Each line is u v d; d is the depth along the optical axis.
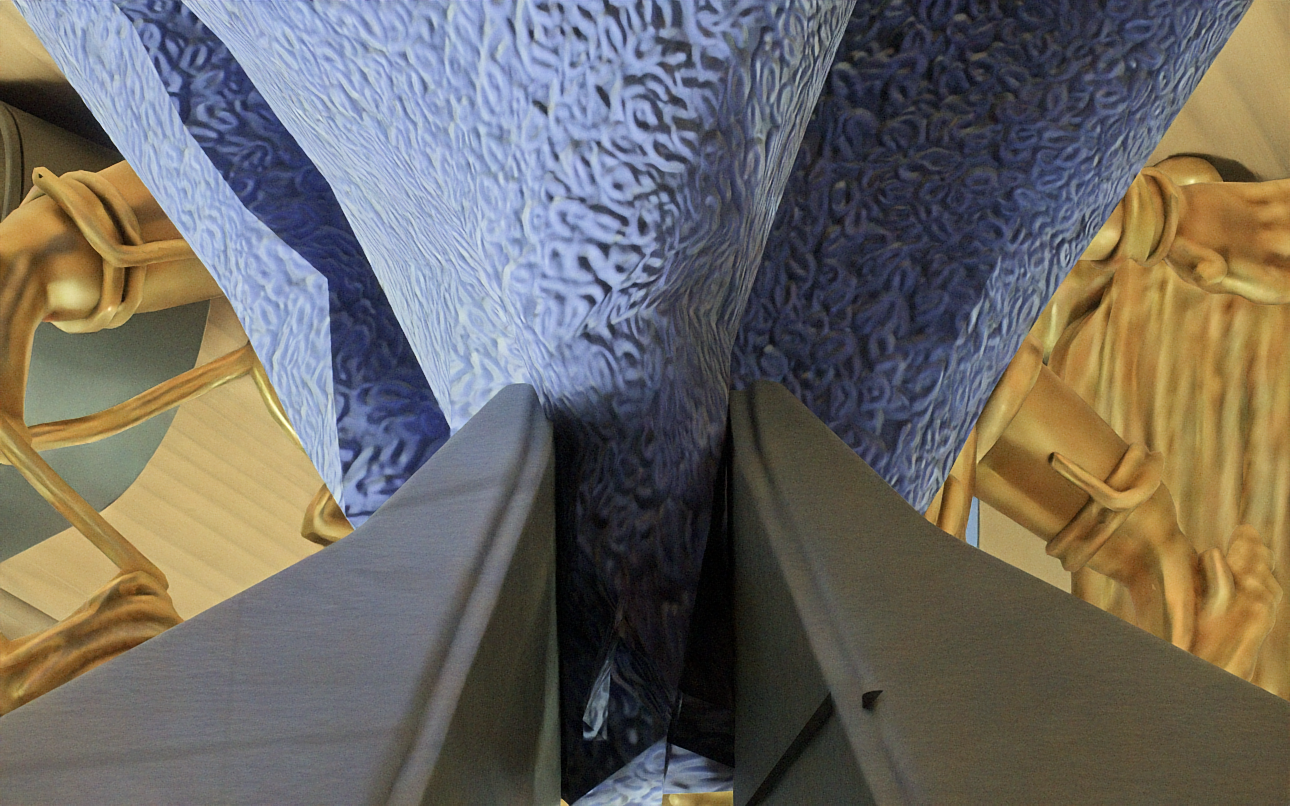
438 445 0.158
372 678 0.097
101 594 0.234
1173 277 0.407
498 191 0.134
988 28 0.160
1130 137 0.160
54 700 0.095
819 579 0.109
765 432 0.131
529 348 0.134
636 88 0.131
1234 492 0.392
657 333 0.134
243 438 0.561
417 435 0.158
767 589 0.118
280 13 0.140
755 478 0.125
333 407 0.157
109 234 0.249
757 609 0.122
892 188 0.158
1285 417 0.391
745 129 0.134
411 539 0.114
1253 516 0.391
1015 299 0.158
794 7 0.136
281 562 0.622
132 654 0.100
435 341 0.150
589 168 0.131
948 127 0.158
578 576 0.135
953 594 0.106
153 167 0.167
